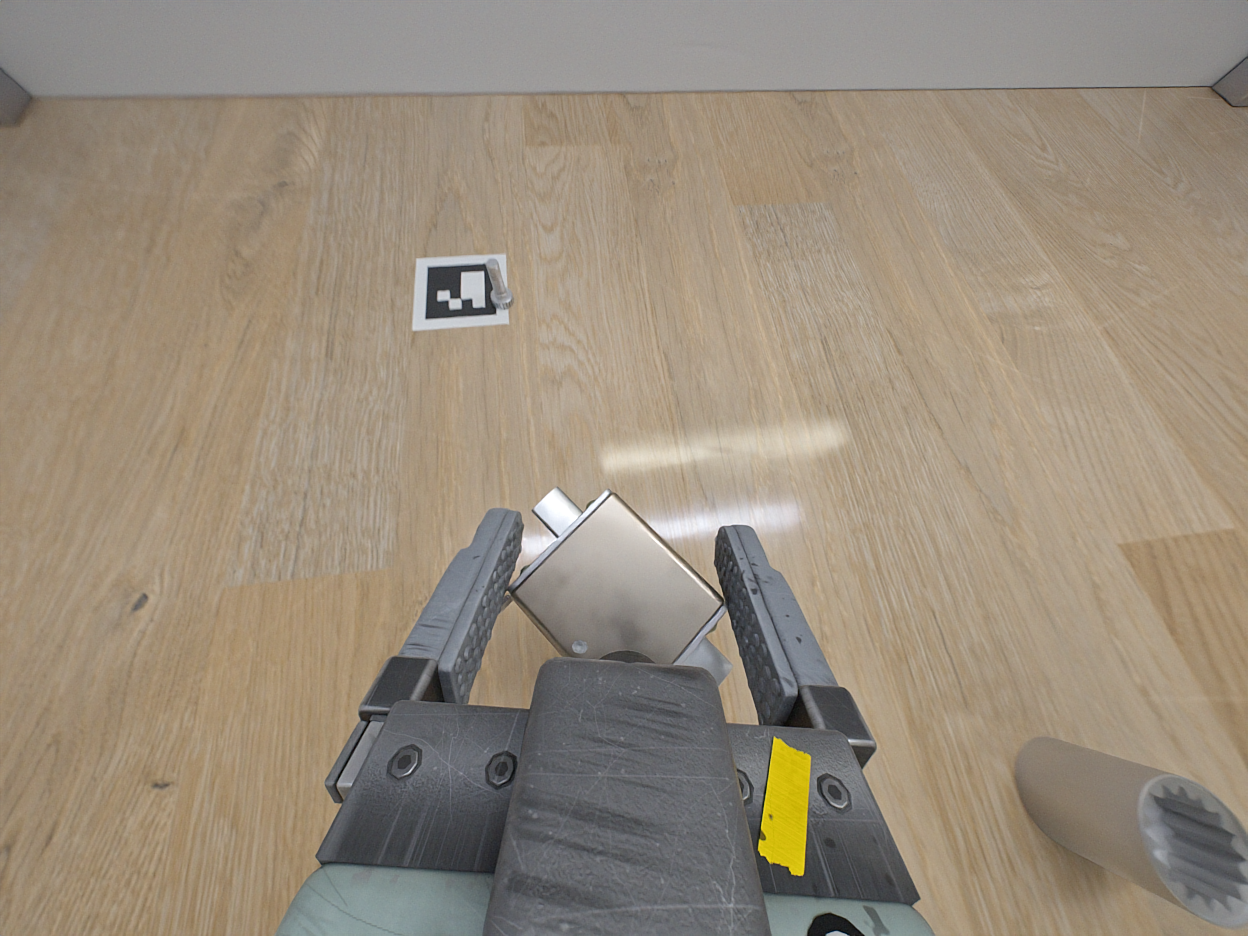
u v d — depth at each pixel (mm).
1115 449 258
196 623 194
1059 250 326
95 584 198
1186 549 235
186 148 315
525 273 287
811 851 51
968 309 297
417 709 64
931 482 243
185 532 209
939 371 274
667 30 336
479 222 303
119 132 318
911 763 188
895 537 229
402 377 250
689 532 223
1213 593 226
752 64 366
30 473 216
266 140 324
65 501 212
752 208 325
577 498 227
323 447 230
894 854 52
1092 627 216
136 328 253
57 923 154
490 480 228
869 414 258
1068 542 233
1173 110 414
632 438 243
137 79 325
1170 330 300
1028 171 363
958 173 356
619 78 363
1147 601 223
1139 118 405
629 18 326
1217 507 247
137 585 199
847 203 333
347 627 197
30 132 312
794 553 222
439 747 59
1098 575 227
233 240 283
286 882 161
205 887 160
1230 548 237
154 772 172
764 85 383
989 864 176
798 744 63
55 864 160
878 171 351
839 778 59
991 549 229
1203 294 316
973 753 191
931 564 224
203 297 264
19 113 316
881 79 390
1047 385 274
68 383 236
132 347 248
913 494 239
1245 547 238
